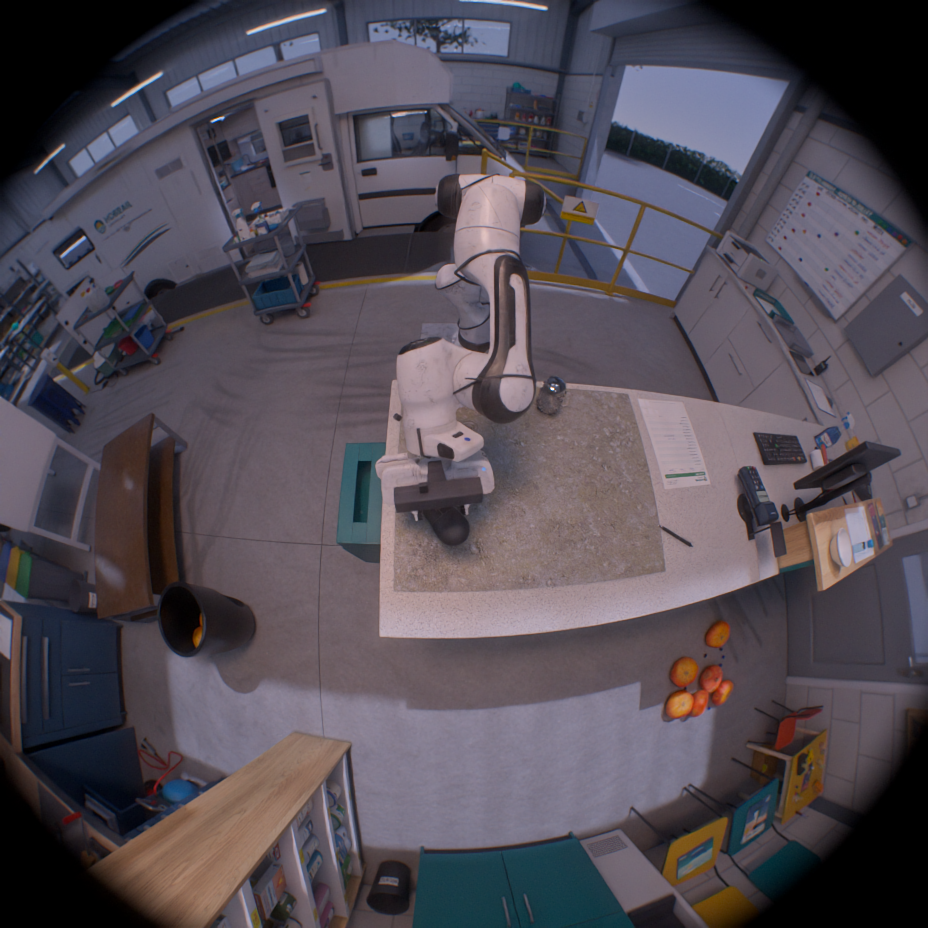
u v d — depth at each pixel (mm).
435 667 1411
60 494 1628
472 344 970
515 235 428
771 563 691
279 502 1706
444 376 486
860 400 821
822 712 744
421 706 1328
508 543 731
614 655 1415
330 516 1686
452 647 1452
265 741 1168
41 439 984
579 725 1269
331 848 639
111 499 1211
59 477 1698
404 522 745
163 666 1250
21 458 810
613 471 802
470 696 1353
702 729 1159
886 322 495
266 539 1623
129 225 1678
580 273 3536
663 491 785
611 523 749
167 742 1025
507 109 3893
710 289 1738
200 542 1590
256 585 1523
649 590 685
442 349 473
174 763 966
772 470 822
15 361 2470
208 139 1425
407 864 871
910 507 484
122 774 700
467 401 503
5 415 653
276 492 1728
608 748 1194
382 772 1160
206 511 1666
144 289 2628
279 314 2314
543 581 698
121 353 2056
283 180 1963
